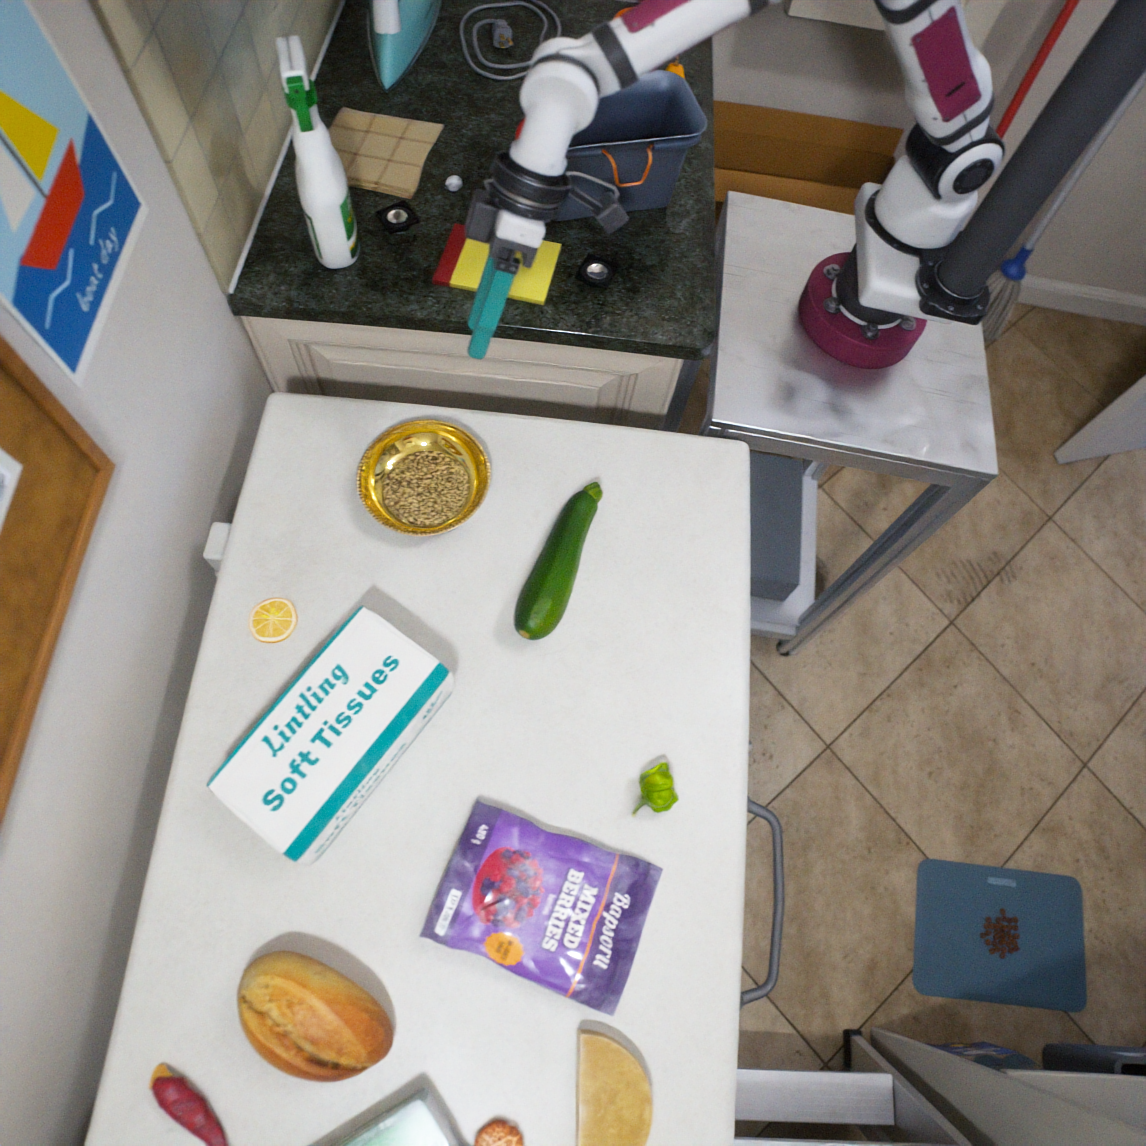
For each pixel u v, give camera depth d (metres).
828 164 1.843
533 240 0.660
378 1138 0.632
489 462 0.938
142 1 0.656
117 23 0.626
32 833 0.657
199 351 0.894
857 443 0.984
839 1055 1.465
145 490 0.810
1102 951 1.563
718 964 0.748
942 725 1.732
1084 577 1.900
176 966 0.714
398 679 0.761
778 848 0.812
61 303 0.620
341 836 0.771
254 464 0.919
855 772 1.681
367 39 1.139
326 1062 0.642
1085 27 1.507
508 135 1.070
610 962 0.718
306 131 0.775
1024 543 1.924
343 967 0.726
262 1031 0.635
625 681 0.850
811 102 1.745
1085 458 2.022
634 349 0.978
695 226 1.025
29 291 0.578
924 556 1.889
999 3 1.339
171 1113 0.652
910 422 1.002
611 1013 0.714
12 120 0.533
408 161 1.032
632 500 0.931
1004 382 2.114
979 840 1.639
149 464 0.812
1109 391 2.136
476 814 0.762
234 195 0.904
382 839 0.773
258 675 0.826
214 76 0.806
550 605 0.821
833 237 1.119
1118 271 2.087
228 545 0.881
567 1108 0.692
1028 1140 0.987
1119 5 0.556
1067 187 1.730
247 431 1.075
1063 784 1.696
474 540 0.900
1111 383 2.148
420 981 0.726
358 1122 0.676
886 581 1.857
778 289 1.071
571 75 0.569
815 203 1.763
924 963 1.535
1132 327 2.240
